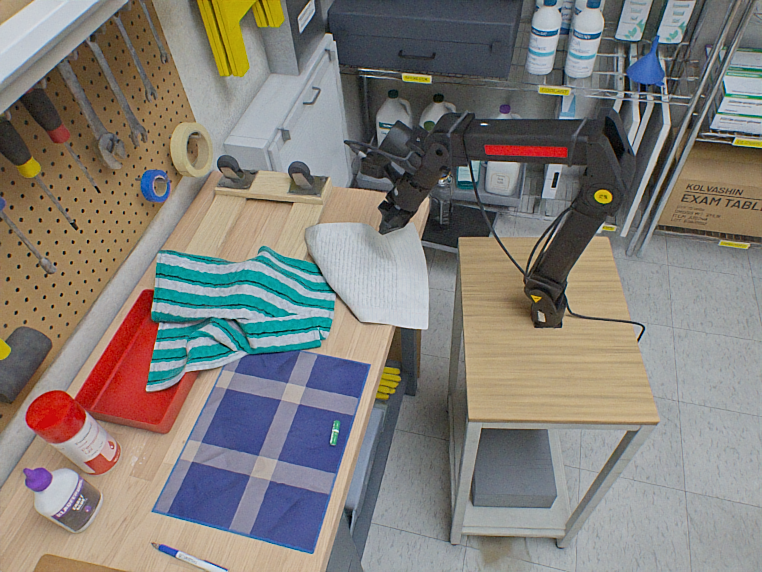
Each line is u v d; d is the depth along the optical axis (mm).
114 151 949
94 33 860
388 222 965
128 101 1036
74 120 919
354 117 2501
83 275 995
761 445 1760
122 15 986
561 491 1558
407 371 1808
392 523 1673
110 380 1026
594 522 1644
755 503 1654
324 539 838
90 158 967
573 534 1488
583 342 1070
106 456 899
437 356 2026
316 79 1648
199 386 1013
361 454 1542
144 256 1191
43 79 757
